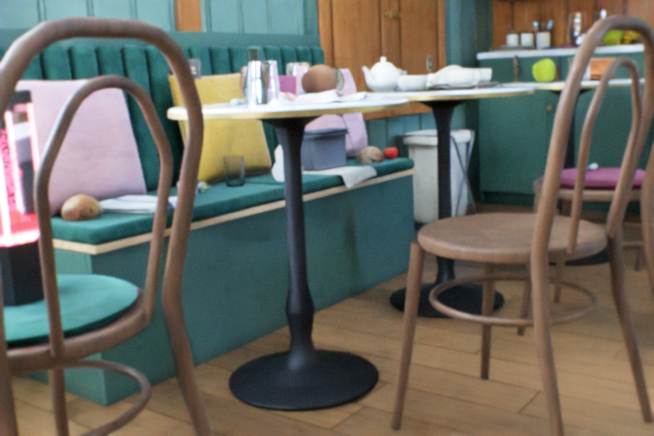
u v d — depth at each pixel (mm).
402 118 3931
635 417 1709
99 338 1059
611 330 2285
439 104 2477
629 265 3017
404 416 1781
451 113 2521
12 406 963
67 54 2208
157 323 2019
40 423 1819
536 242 1387
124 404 1912
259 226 2324
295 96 1847
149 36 1027
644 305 2508
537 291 1401
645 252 2035
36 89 1996
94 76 2272
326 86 1949
